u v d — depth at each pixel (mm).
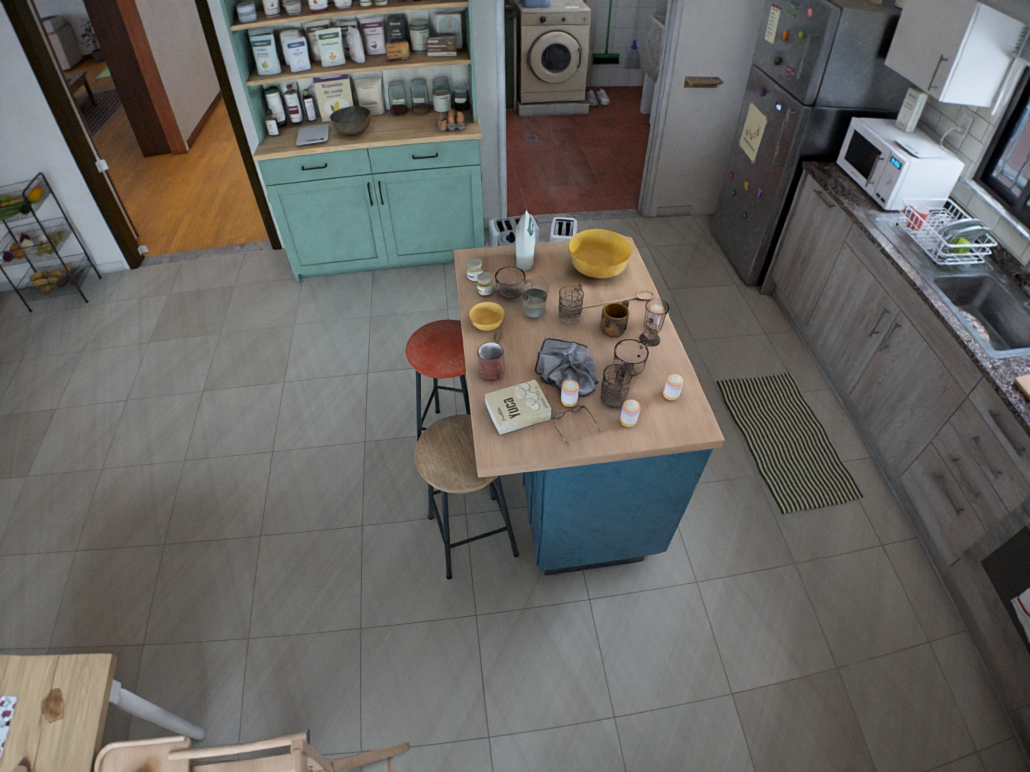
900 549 2365
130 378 3040
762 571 2324
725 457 2703
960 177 2427
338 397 2947
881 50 2413
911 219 2362
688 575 2320
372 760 1611
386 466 2672
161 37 4337
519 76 5027
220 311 3402
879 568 2311
